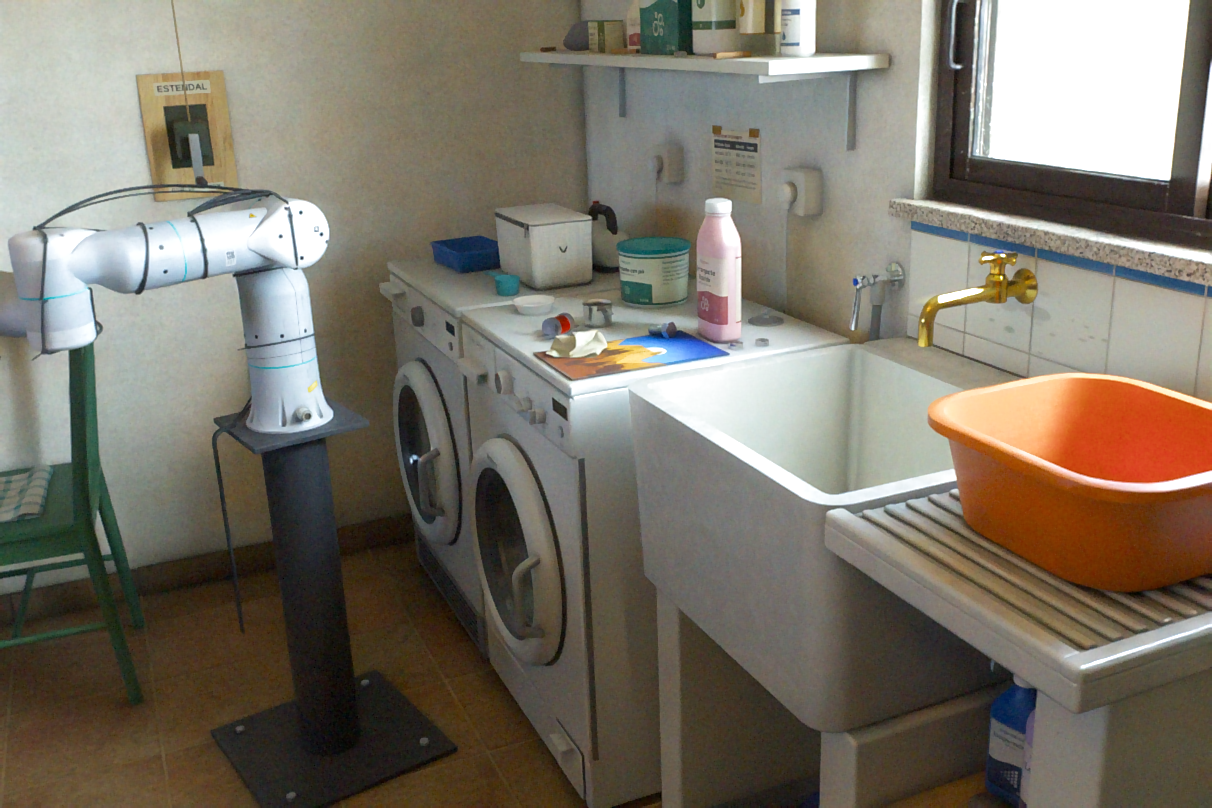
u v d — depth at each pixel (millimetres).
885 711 1526
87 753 2441
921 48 1933
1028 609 1145
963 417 1362
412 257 3171
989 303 1872
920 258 2013
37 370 2866
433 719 2513
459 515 2744
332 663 2330
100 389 2937
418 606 3002
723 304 2087
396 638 2850
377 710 2532
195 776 2352
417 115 3072
